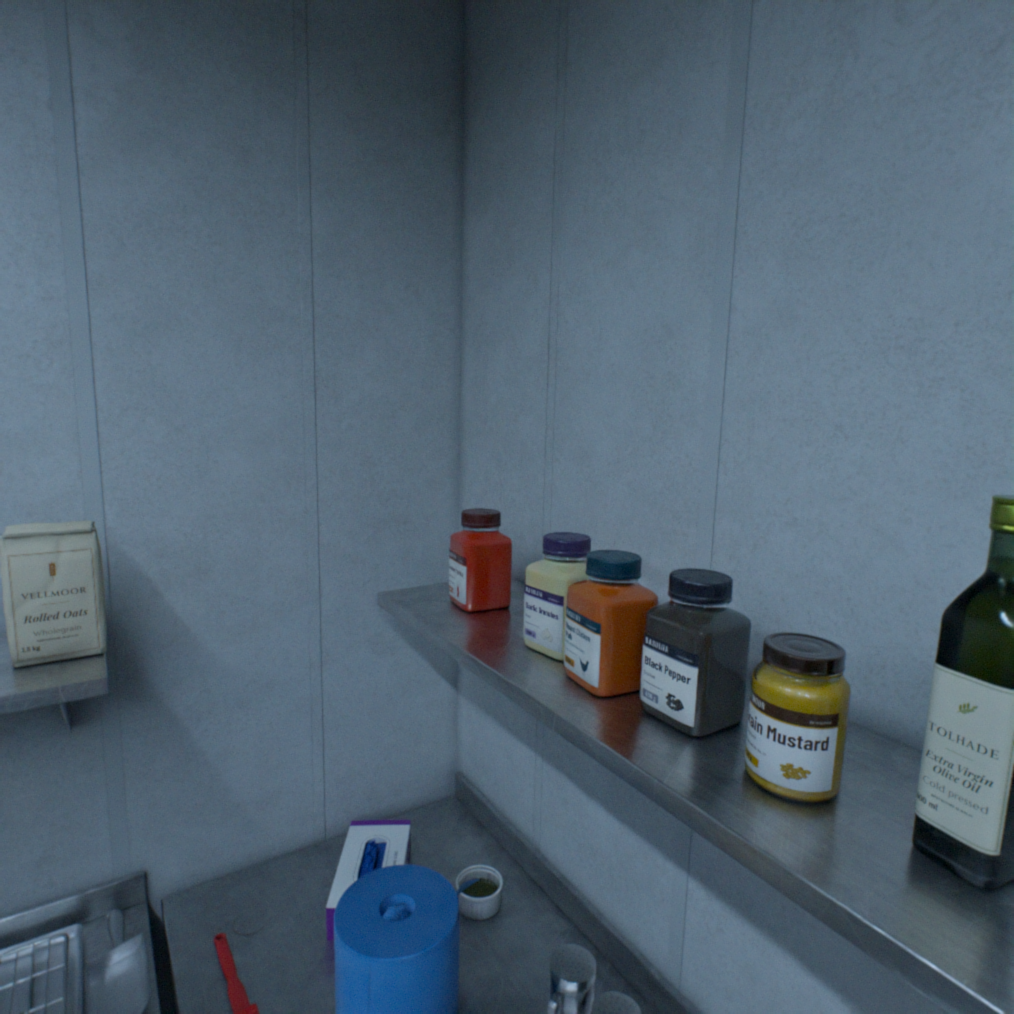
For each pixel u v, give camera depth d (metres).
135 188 1.063
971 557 0.624
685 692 0.684
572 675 0.820
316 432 1.284
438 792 1.571
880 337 0.682
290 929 1.162
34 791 1.107
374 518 1.378
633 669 0.785
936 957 0.416
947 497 0.638
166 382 1.128
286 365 1.234
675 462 0.931
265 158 1.163
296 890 1.255
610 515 1.056
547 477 1.194
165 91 1.067
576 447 1.118
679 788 0.595
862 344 0.698
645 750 0.660
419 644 1.483
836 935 0.769
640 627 0.780
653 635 0.719
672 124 0.895
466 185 1.369
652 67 0.919
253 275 1.180
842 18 0.693
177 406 1.143
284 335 1.225
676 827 0.977
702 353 0.878
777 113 0.763
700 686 0.675
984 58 0.589
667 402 0.937
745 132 0.800
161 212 1.088
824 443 0.741
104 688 0.893
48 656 0.930
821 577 0.755
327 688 1.374
